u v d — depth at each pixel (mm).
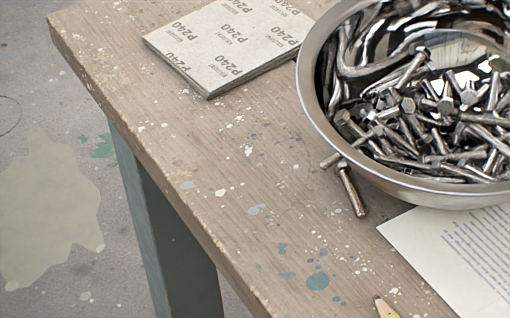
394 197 747
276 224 735
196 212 752
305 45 731
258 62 868
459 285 677
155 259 1143
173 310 1206
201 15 928
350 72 783
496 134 780
